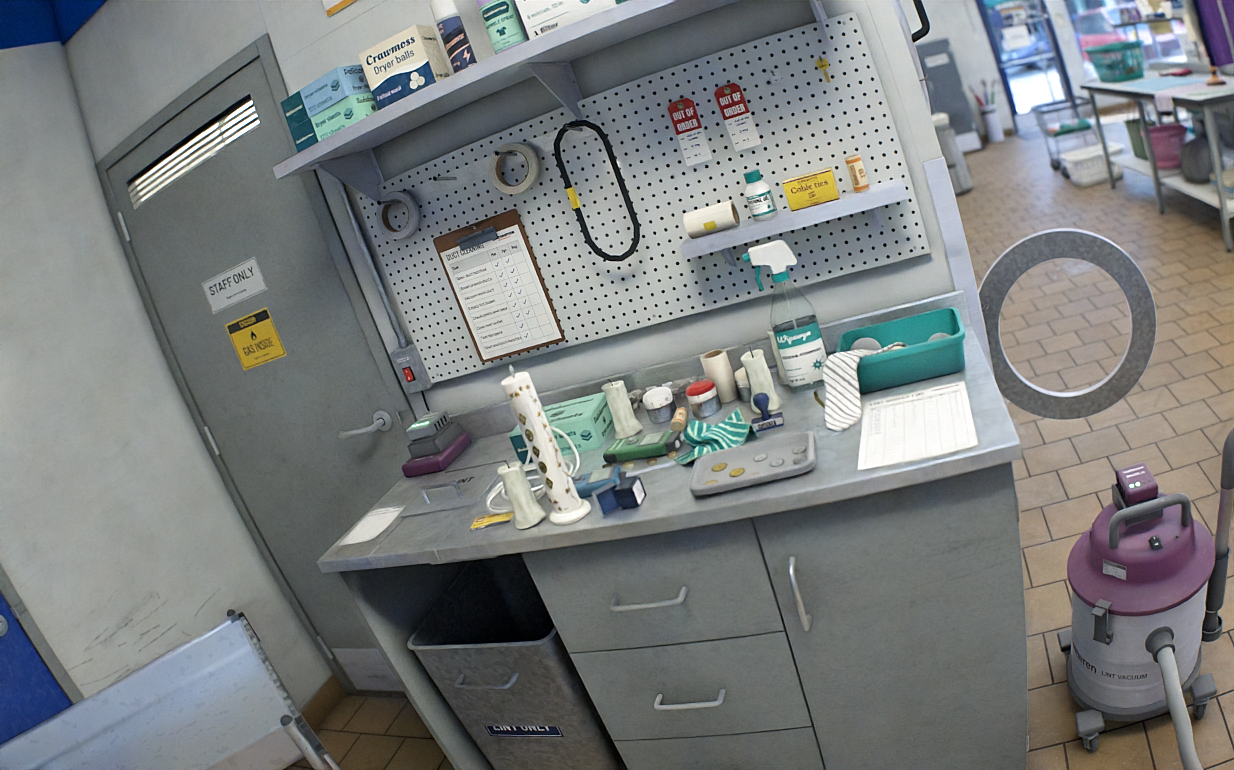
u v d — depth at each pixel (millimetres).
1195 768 949
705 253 1523
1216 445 1970
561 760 1647
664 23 1450
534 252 1734
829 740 1343
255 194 1937
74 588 1744
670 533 1270
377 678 2518
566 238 1700
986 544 1107
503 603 2023
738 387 1559
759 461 1281
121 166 2064
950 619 1173
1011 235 5086
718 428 1404
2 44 1736
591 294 1730
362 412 2080
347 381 2058
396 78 1499
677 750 1465
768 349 1649
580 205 1627
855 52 1376
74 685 1628
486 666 1579
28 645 1541
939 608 1172
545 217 1696
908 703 1259
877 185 1435
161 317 2220
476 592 1930
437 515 1563
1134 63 4461
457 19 1448
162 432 2198
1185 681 1182
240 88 1835
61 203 1955
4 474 1622
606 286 1713
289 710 1225
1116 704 1236
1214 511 1715
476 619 1896
